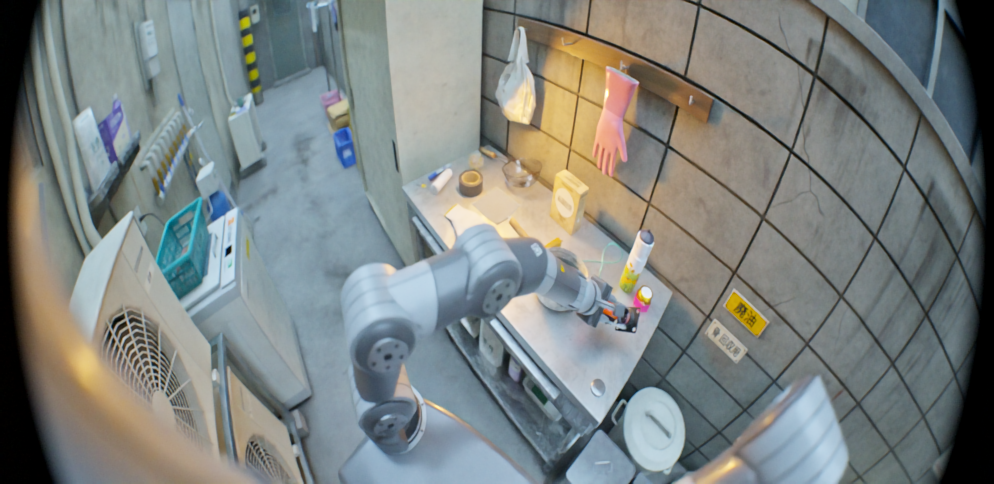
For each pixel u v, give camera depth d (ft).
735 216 2.319
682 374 3.388
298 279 6.135
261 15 14.334
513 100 4.049
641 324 2.861
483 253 1.214
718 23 1.869
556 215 3.882
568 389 2.412
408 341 1.060
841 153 1.151
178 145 3.344
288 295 5.777
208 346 2.031
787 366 1.990
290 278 6.117
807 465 0.238
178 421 1.004
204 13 5.670
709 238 2.646
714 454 3.084
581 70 3.371
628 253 3.677
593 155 3.436
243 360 2.711
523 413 4.145
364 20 3.967
